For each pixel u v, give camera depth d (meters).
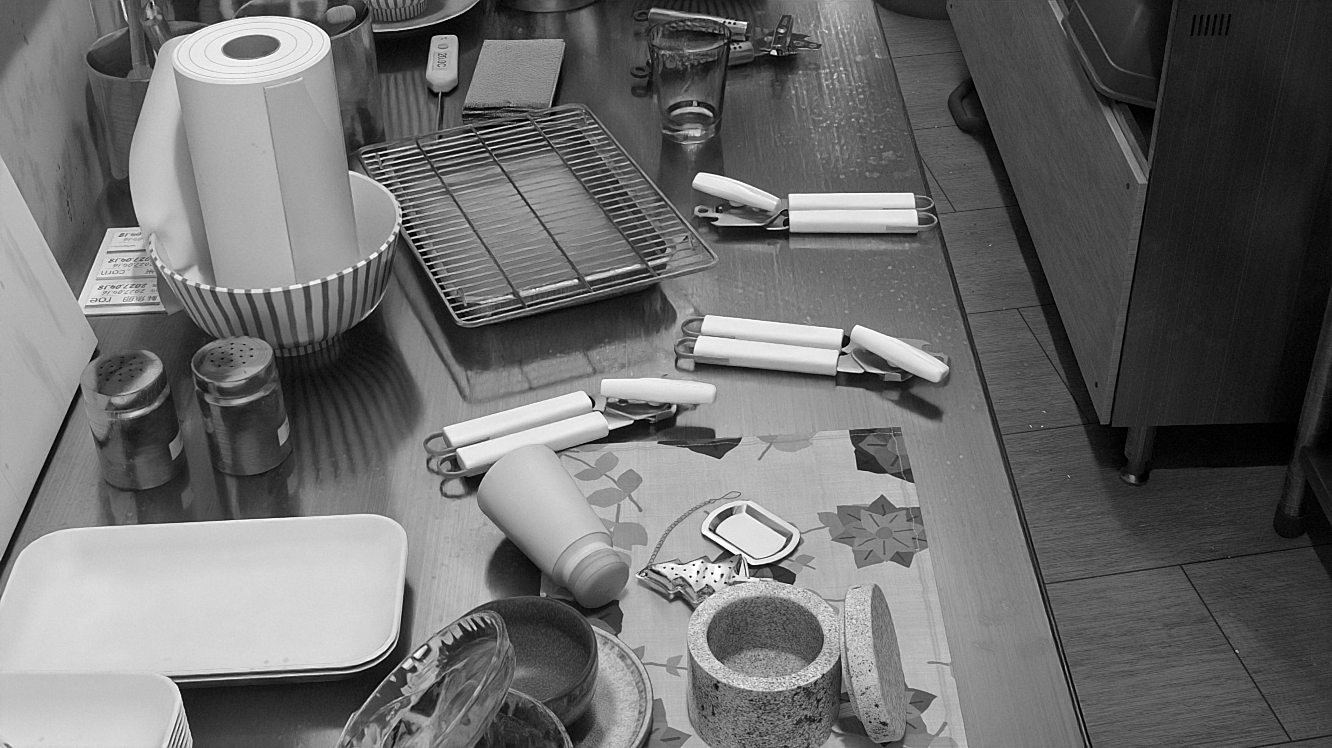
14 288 1.232
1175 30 2.021
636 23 1.832
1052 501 2.417
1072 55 2.451
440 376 1.309
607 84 1.713
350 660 1.048
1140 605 2.243
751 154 1.589
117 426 1.169
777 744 0.978
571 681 1.021
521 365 1.319
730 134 1.622
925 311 1.370
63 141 1.489
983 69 3.112
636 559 1.133
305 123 1.224
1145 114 2.311
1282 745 2.043
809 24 1.822
